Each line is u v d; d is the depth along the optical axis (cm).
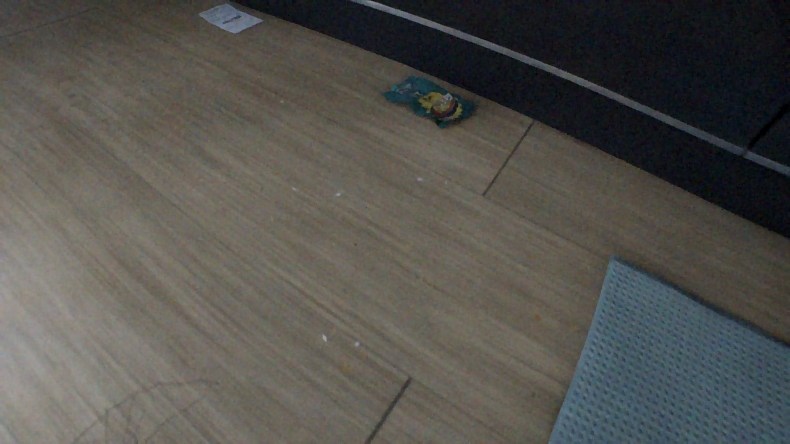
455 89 52.0
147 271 31.9
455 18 39.3
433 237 36.5
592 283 34.4
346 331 30.2
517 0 34.6
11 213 34.4
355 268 33.9
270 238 35.1
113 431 24.0
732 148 31.6
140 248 33.3
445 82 52.9
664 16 28.8
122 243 33.4
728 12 26.3
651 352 29.8
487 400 27.5
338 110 47.5
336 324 30.5
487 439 25.7
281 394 26.7
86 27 58.5
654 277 34.4
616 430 25.8
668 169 42.8
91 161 39.6
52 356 26.6
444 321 31.3
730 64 28.2
